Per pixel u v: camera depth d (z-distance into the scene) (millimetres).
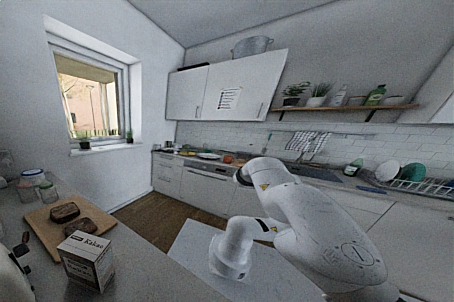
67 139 1086
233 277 458
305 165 1411
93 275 293
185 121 2106
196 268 497
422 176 849
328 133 1239
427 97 892
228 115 1453
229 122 1746
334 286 186
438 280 821
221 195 1505
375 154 1154
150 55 1438
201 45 1693
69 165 1157
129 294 323
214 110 1522
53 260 396
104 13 1019
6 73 758
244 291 432
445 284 811
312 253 186
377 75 1050
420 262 841
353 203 937
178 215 1681
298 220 210
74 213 549
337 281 184
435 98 842
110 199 1625
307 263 197
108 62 1333
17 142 875
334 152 1287
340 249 172
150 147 1895
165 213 1711
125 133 1623
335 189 969
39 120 924
